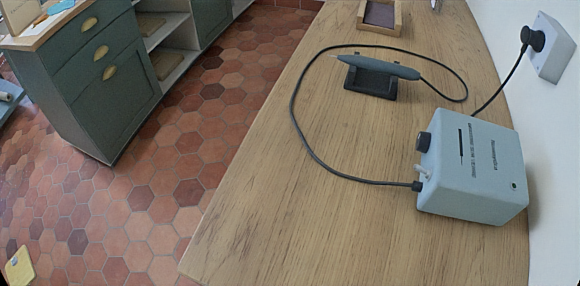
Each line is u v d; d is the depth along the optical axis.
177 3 1.651
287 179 0.362
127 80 1.309
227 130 1.596
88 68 1.019
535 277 0.230
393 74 0.434
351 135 0.406
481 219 0.293
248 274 0.283
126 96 1.333
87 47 0.976
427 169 0.302
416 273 0.275
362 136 0.405
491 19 0.572
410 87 0.475
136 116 1.443
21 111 1.783
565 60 0.250
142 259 1.099
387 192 0.346
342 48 0.548
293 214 0.331
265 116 0.431
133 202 1.290
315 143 0.398
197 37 1.846
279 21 2.392
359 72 0.480
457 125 0.317
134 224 1.211
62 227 1.147
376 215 0.327
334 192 0.349
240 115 1.668
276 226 0.321
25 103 1.854
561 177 0.245
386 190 0.348
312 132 0.411
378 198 0.341
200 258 0.293
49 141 1.547
